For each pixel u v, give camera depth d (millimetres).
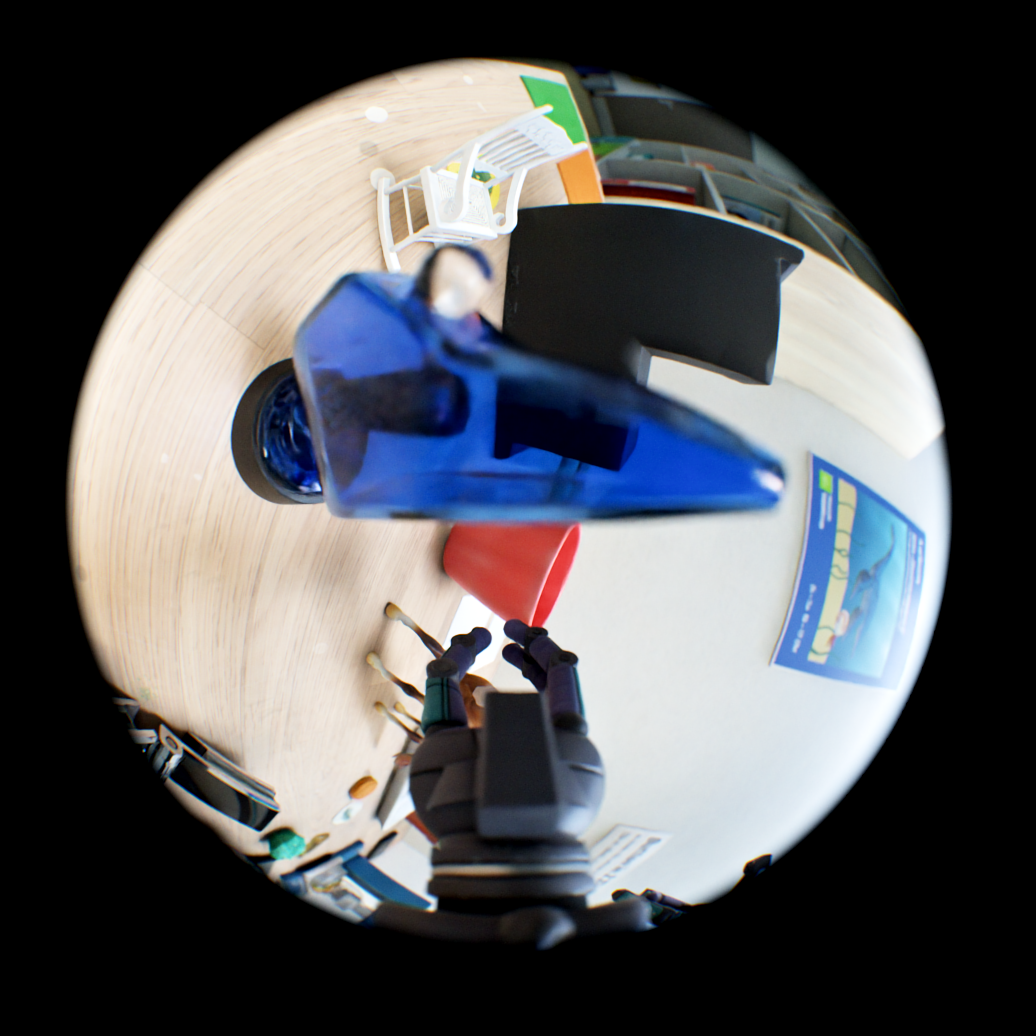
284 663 124
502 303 203
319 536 136
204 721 63
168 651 52
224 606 87
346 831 192
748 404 521
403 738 283
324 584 146
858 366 251
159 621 50
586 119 1039
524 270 183
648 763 387
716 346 138
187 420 58
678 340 151
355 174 60
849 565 318
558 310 185
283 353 87
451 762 53
